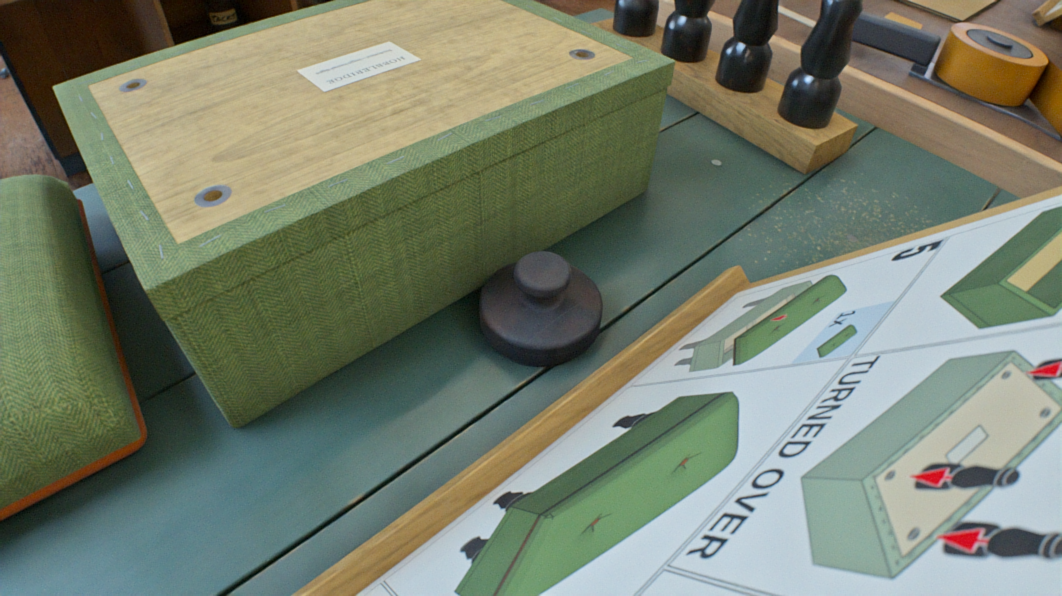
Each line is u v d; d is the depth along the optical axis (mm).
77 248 342
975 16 798
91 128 311
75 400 249
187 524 264
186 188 271
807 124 488
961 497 104
